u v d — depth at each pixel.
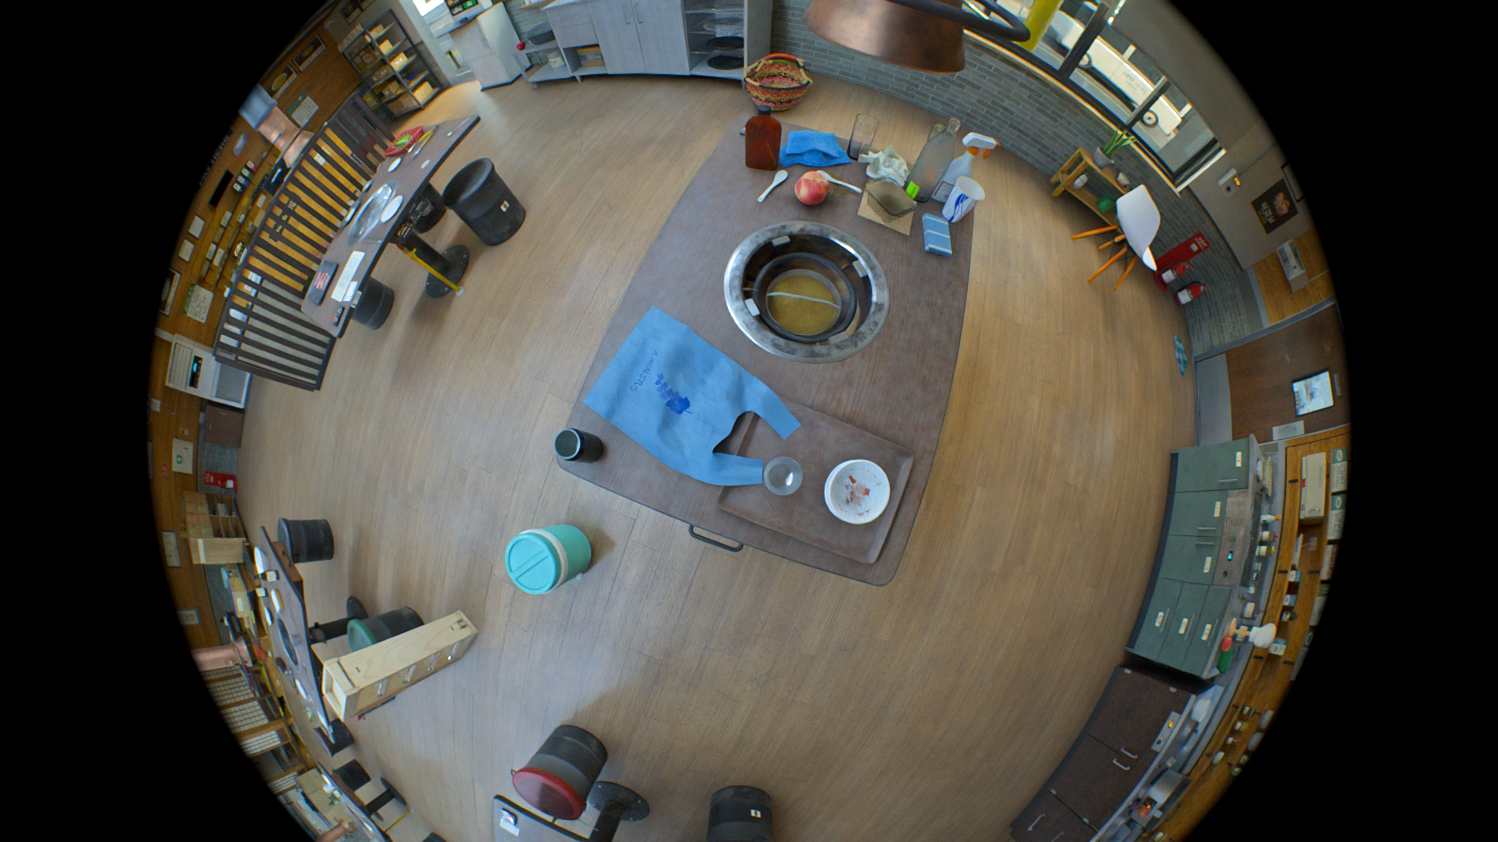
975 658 1.354
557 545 1.152
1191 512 1.146
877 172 0.858
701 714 1.324
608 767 1.257
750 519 0.731
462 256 1.615
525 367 1.532
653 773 1.260
